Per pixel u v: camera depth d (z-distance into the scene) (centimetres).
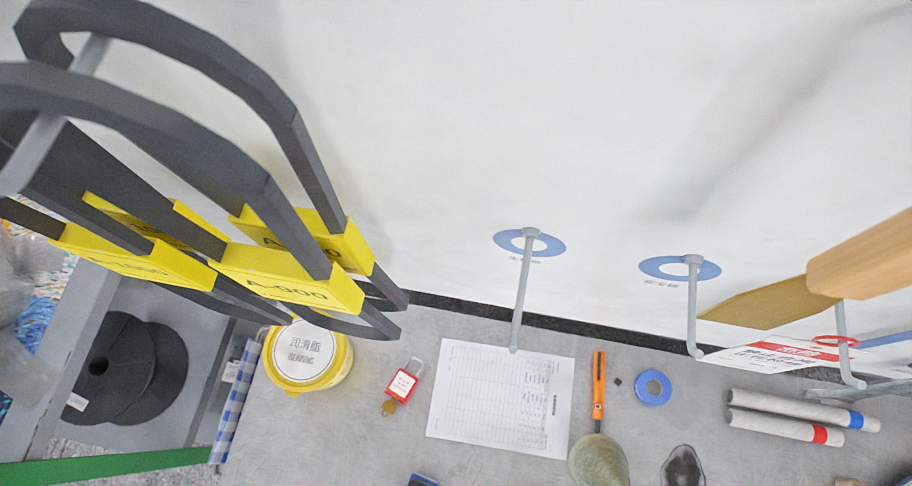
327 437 75.0
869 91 18.7
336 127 29.0
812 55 17.7
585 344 78.0
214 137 15.5
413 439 74.3
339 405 76.5
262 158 35.2
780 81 19.1
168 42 15.2
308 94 26.4
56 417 70.2
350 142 30.4
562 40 19.3
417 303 163.4
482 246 43.4
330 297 31.3
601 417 72.9
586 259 41.4
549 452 72.9
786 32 17.0
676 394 75.0
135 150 38.4
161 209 24.5
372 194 37.4
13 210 30.1
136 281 114.6
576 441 73.3
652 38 18.4
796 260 33.6
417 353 78.6
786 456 71.5
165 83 28.2
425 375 77.4
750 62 18.5
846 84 18.6
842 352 33.4
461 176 31.8
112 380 95.2
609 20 18.0
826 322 44.4
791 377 75.1
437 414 75.3
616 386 75.7
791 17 16.4
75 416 93.2
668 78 20.1
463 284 56.8
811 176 24.4
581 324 158.8
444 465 73.0
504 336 79.0
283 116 18.2
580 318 61.1
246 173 16.6
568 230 36.5
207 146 15.3
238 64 16.4
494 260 46.4
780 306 24.3
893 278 17.2
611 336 157.1
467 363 77.7
